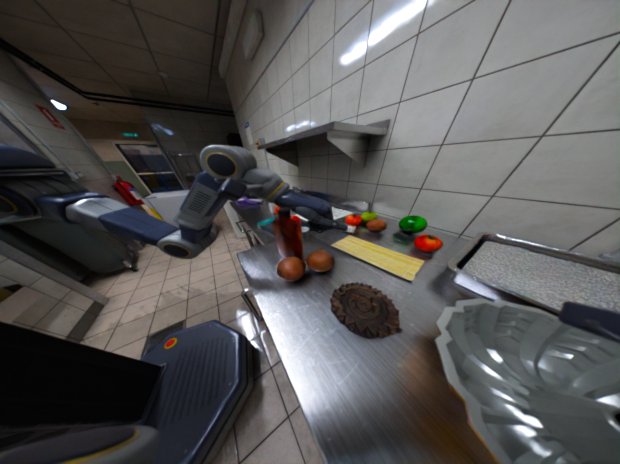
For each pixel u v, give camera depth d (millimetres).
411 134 555
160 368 596
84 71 1888
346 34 600
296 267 329
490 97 390
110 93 2461
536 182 384
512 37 337
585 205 345
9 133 1061
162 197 1580
